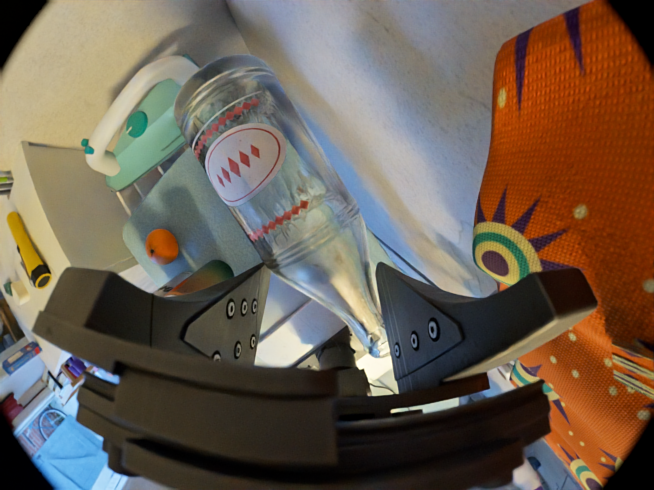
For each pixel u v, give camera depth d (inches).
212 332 2.71
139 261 13.94
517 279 2.89
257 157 3.59
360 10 4.80
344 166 25.21
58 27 3.54
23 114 5.18
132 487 30.85
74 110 9.25
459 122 5.53
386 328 4.87
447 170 7.98
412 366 3.37
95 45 6.81
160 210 13.37
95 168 8.99
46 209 7.69
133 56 10.24
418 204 13.42
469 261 11.68
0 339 18.15
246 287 4.03
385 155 12.58
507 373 9.29
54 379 27.85
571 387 2.23
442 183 9.04
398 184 14.16
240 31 15.80
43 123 7.26
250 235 4.28
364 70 7.54
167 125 10.69
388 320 4.74
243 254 14.37
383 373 17.08
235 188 3.81
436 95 5.50
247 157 3.58
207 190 13.39
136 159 11.24
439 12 3.12
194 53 14.91
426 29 3.81
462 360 2.11
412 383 3.40
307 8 6.45
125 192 16.66
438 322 2.65
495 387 28.24
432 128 6.92
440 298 2.87
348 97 10.75
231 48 17.69
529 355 3.49
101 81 9.60
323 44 8.14
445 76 4.63
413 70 5.44
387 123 9.49
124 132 10.03
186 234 13.84
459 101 4.90
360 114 11.21
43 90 5.63
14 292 7.03
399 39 4.79
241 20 13.01
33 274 6.83
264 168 3.65
